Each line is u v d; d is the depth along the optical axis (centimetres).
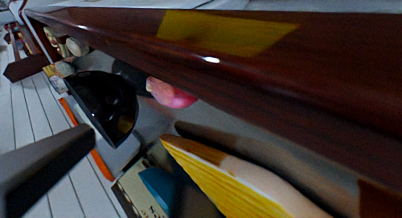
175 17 8.1
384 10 13.9
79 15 14.8
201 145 10.8
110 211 28.3
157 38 6.0
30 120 53.5
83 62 29.9
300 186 7.0
